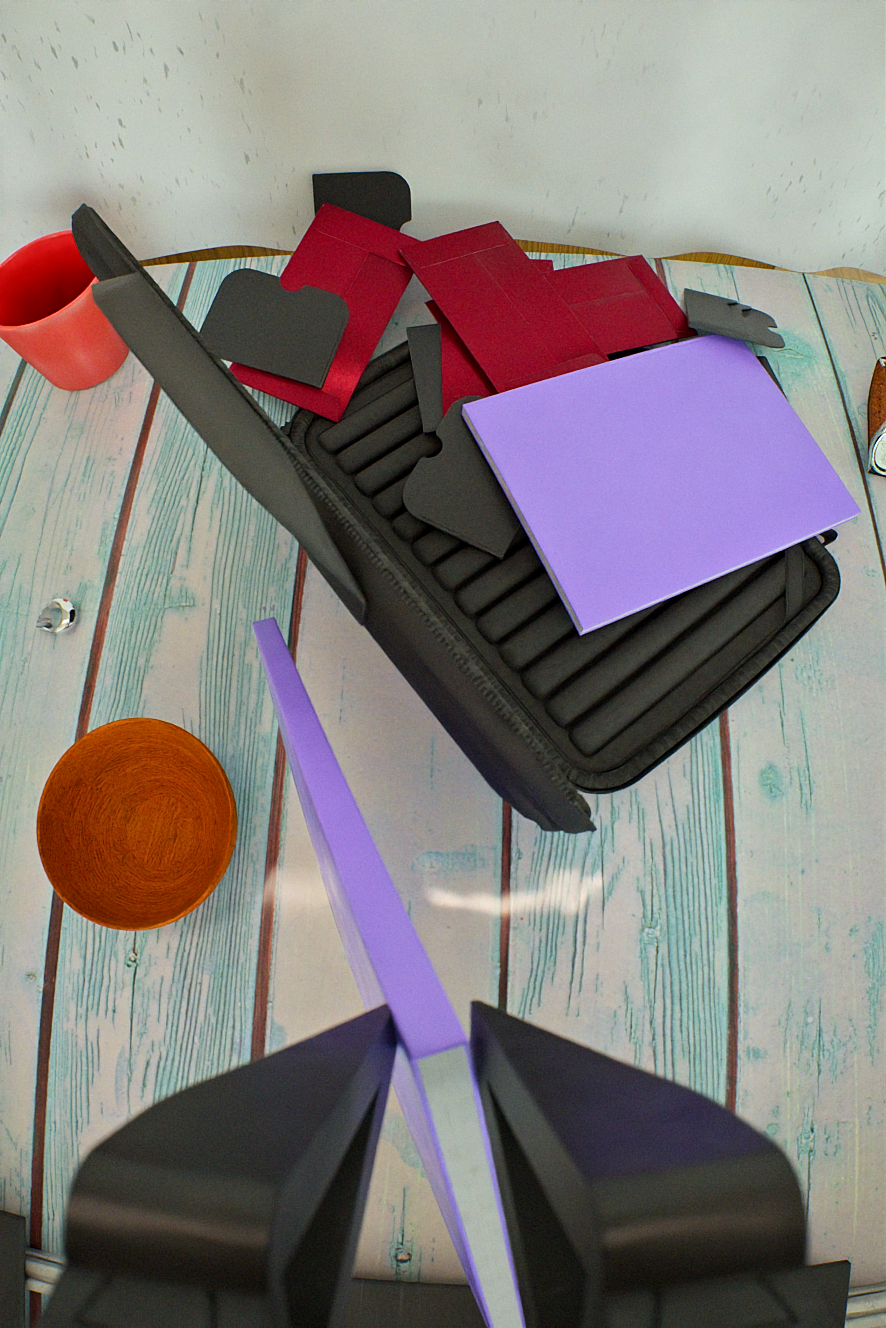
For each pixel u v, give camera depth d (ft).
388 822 1.456
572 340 1.718
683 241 1.921
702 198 1.778
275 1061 0.299
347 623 1.611
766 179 1.699
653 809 1.434
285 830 1.460
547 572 1.503
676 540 1.505
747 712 1.490
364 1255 1.153
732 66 1.395
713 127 1.558
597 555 1.486
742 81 1.436
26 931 1.404
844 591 1.573
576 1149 0.209
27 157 1.740
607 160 1.705
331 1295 0.245
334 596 1.635
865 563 1.594
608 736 1.441
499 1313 0.526
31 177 1.802
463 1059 0.378
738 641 1.509
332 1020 1.324
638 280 1.809
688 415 1.615
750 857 1.385
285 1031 1.320
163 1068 1.299
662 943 1.339
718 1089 1.229
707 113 1.517
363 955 0.515
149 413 1.852
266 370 1.723
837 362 1.808
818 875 1.360
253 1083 0.270
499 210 1.924
